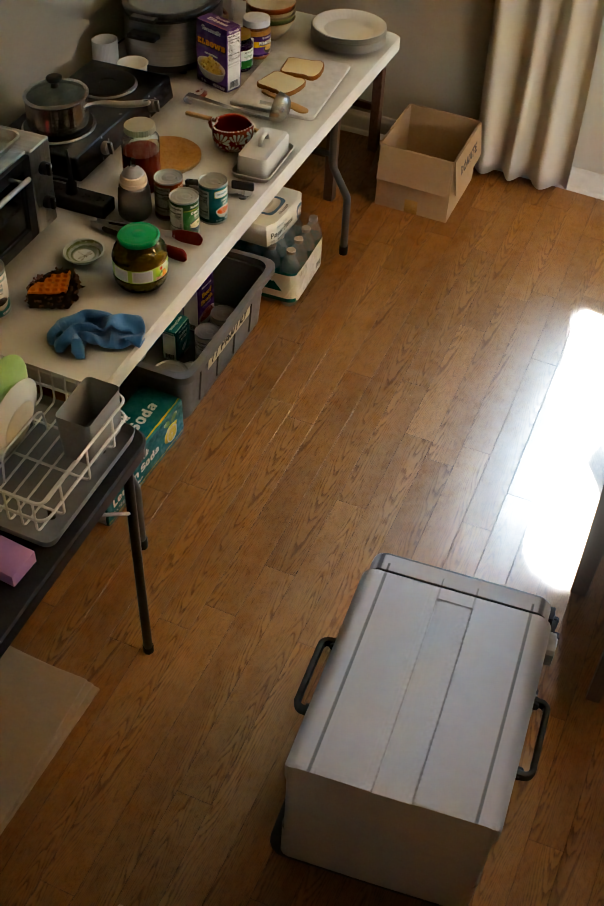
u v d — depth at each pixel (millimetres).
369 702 2028
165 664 2603
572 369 3400
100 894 2202
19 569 1858
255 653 2638
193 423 3159
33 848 2262
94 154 2678
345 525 2926
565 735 2516
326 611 2733
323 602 2751
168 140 2802
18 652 2582
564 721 2542
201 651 2634
